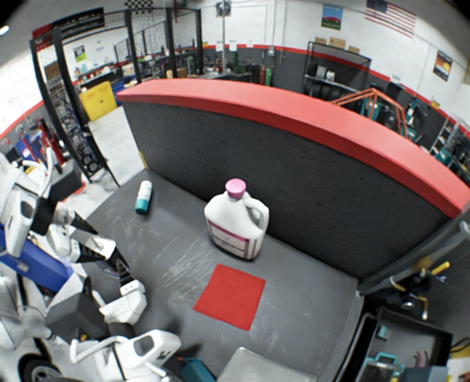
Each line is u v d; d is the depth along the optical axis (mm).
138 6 2779
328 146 308
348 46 2747
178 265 557
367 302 611
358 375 284
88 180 2055
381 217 336
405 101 2924
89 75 3312
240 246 510
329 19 2566
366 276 502
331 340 382
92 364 297
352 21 2244
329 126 290
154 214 695
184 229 652
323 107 373
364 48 2680
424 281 291
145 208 666
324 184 385
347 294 478
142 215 689
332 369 336
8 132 1585
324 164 351
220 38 4615
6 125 1421
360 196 343
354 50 2683
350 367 349
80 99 3514
